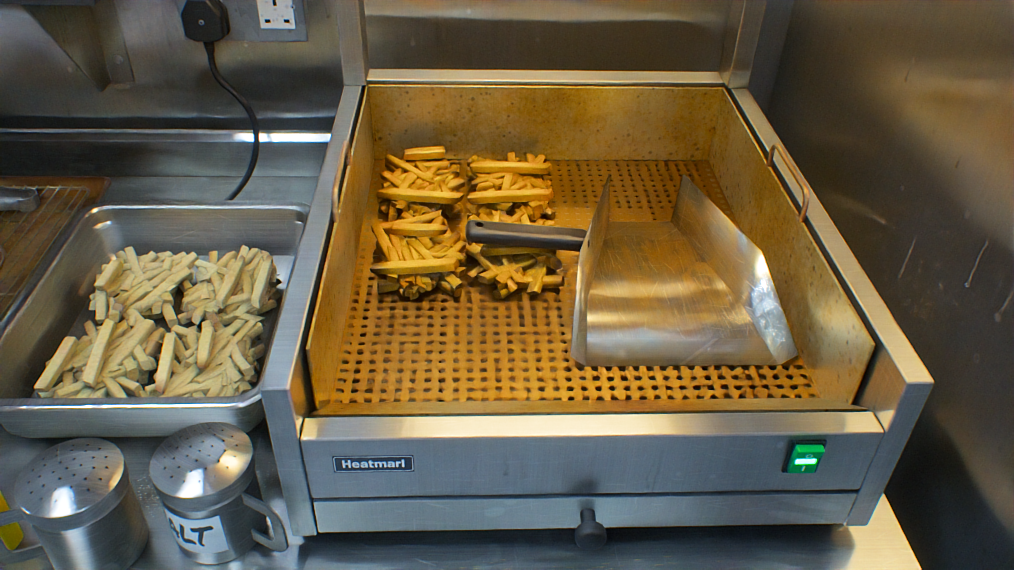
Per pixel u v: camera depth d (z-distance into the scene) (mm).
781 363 727
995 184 636
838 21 905
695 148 1009
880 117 813
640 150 1008
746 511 647
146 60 1042
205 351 778
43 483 586
